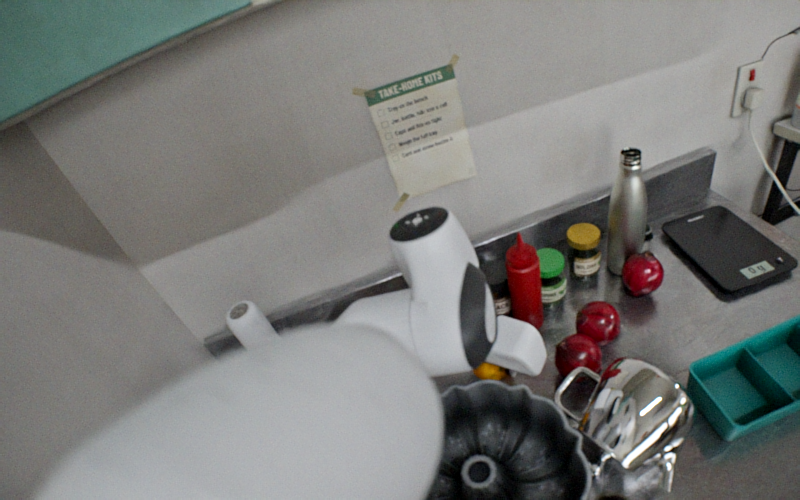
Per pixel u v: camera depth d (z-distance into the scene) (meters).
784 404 0.433
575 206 0.776
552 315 0.709
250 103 0.572
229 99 0.560
